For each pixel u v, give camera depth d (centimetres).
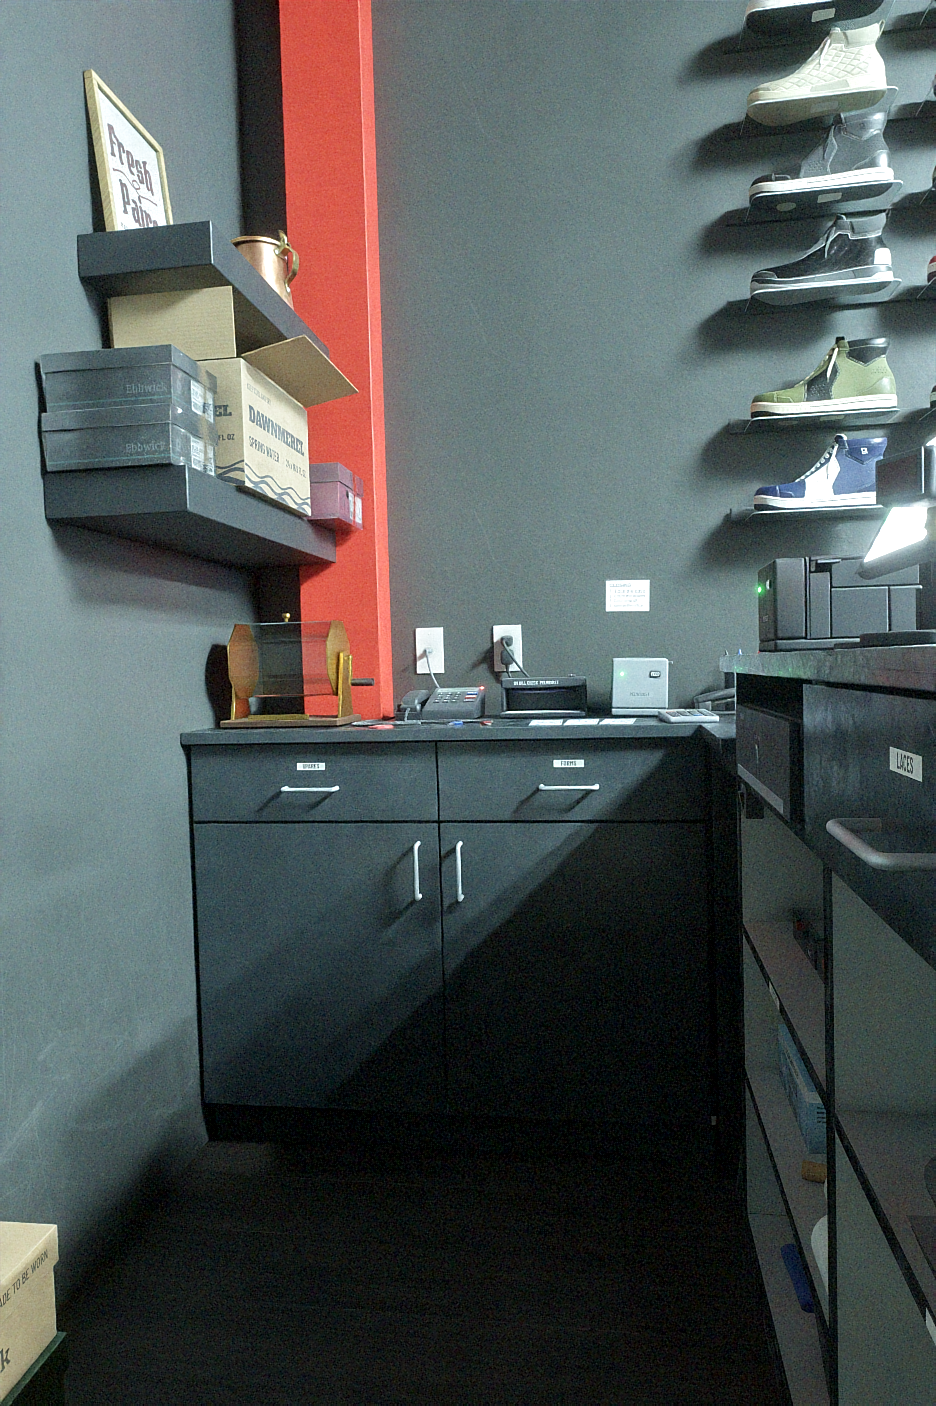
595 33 222.8
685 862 183.0
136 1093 175.5
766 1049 144.0
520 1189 183.0
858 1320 83.8
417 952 192.3
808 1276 96.4
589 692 230.1
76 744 158.5
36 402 149.5
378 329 230.8
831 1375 85.4
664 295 223.1
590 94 223.6
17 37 146.7
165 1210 179.2
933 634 81.5
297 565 240.2
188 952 197.9
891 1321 83.4
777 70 216.9
